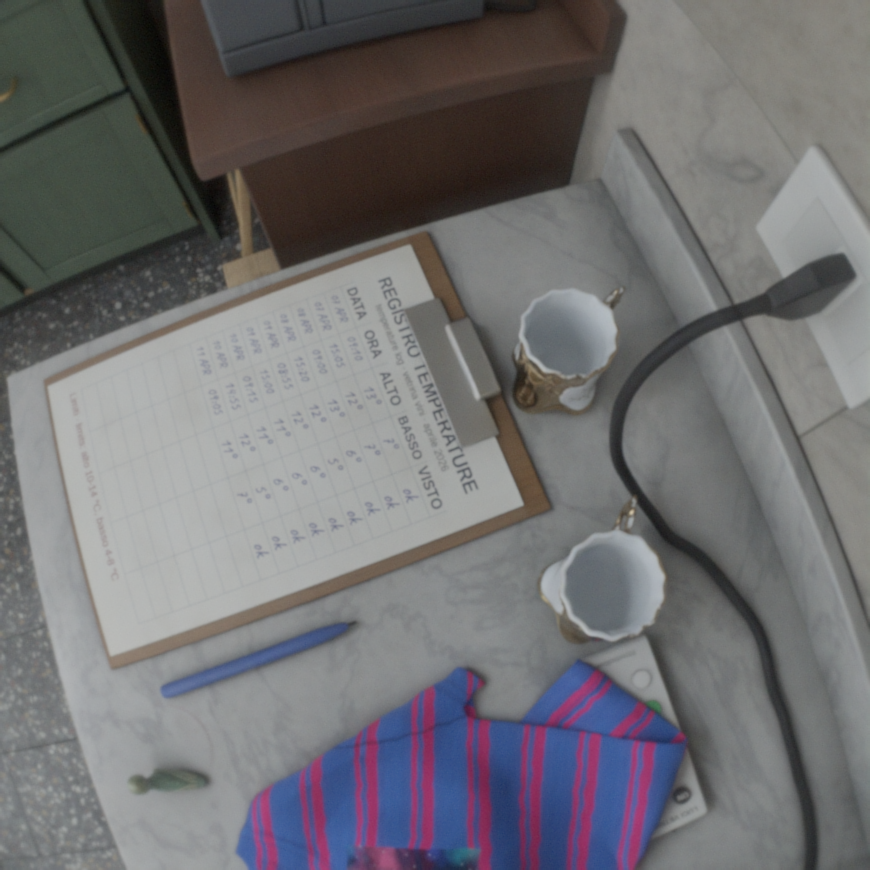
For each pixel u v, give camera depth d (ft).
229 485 1.496
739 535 1.467
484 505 1.478
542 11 1.486
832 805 1.288
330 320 1.598
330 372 1.563
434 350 1.567
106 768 1.340
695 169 1.361
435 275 1.631
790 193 1.046
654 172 1.498
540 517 1.486
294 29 1.331
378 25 1.393
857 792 1.273
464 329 1.549
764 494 1.443
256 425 1.532
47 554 1.472
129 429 1.534
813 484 1.296
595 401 1.555
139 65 3.401
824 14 0.786
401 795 1.298
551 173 1.989
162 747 1.357
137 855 1.284
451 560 1.464
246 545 1.460
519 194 2.049
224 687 1.394
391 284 1.621
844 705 1.289
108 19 2.804
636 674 1.342
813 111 0.927
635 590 1.350
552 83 1.501
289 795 1.284
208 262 5.006
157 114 3.663
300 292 1.620
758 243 1.245
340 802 1.299
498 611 1.434
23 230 3.942
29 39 2.626
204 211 4.654
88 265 4.574
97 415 1.545
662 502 1.491
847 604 1.228
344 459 1.508
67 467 1.511
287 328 1.595
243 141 1.380
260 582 1.438
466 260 1.656
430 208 1.973
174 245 5.057
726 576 1.443
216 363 1.574
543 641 1.415
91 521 1.476
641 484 1.502
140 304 4.923
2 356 4.840
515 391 1.521
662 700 1.335
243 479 1.499
